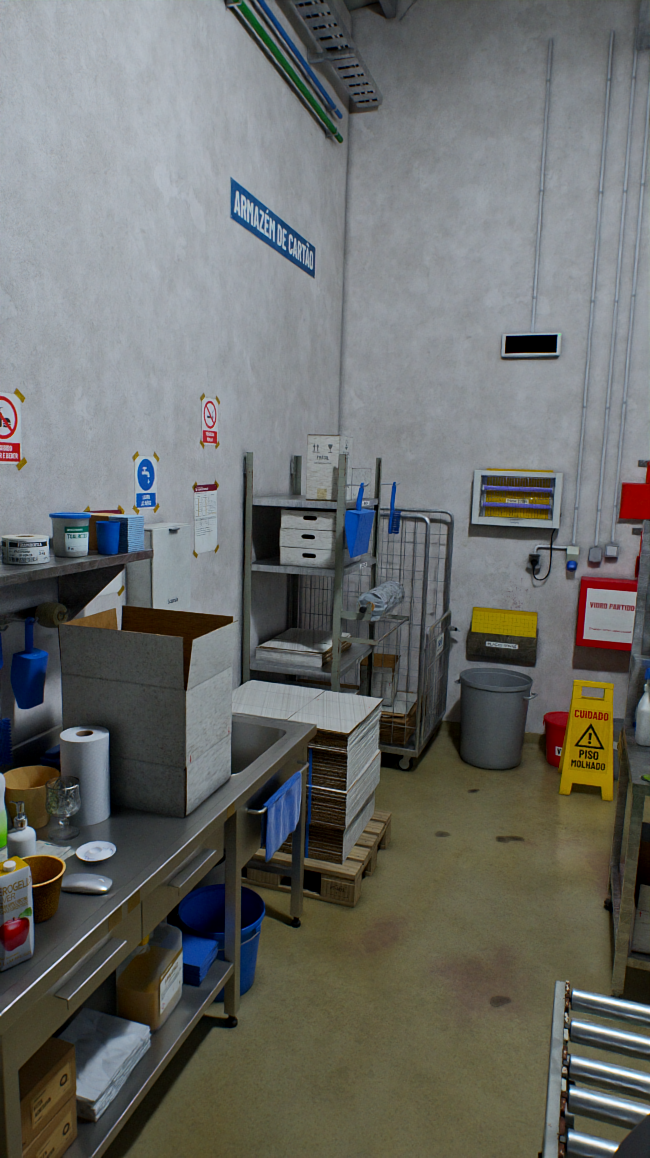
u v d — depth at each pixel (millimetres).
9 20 1997
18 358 2141
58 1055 1590
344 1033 2309
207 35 2971
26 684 2125
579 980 2583
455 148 4465
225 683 2173
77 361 2388
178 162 2850
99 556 2185
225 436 3409
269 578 4030
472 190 4466
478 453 4665
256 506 3795
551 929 2873
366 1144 1923
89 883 1637
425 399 4729
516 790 4137
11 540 1954
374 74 4561
